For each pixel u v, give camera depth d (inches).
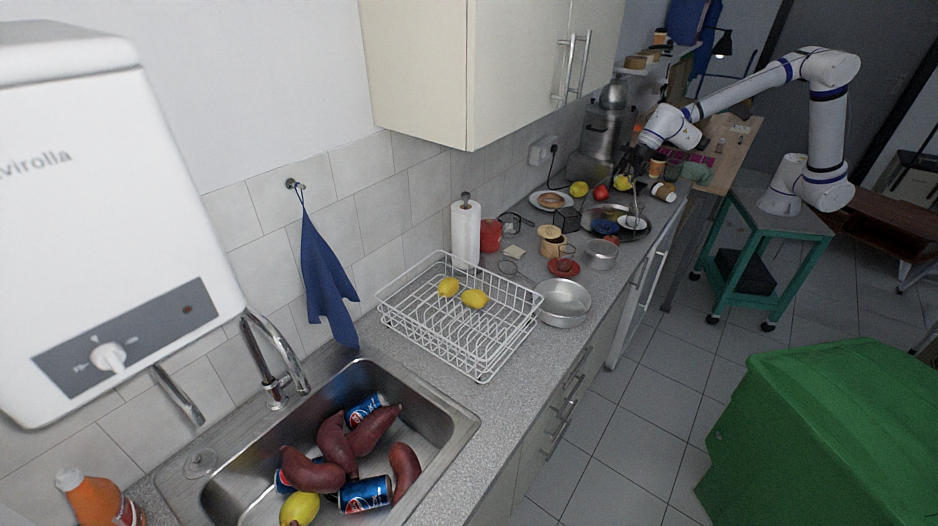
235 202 31.25
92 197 15.88
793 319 98.73
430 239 54.41
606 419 76.89
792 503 47.09
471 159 55.35
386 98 36.83
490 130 34.67
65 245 15.75
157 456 33.74
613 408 78.81
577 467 69.52
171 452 34.66
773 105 156.77
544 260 57.98
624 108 71.07
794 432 45.88
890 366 47.02
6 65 12.96
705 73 161.66
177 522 30.65
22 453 26.04
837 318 99.03
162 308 19.45
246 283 34.56
